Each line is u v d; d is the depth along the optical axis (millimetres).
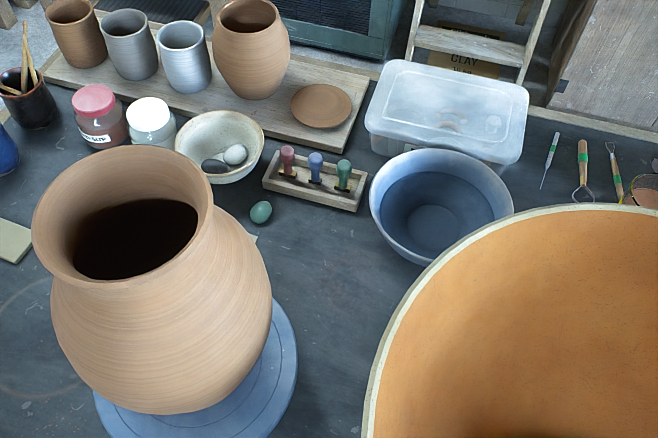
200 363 473
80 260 553
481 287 632
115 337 445
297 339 818
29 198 955
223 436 639
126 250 613
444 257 574
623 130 1070
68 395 766
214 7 2171
